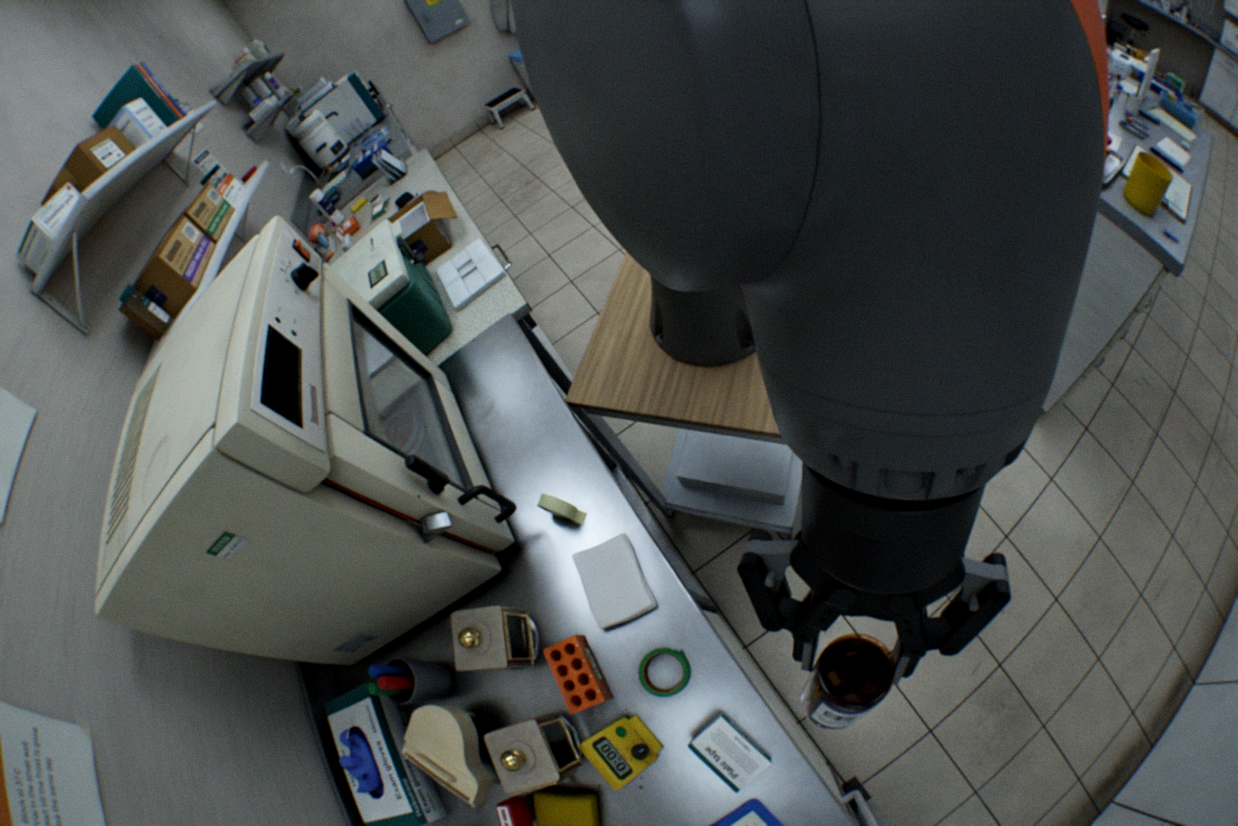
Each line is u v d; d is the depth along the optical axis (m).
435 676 0.542
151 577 0.262
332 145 2.072
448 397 0.772
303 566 0.383
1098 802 0.534
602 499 0.653
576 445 0.709
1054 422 1.216
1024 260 0.065
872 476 0.113
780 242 0.076
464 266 1.105
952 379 0.086
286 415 0.306
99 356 0.447
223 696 0.403
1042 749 0.749
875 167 0.060
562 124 0.081
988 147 0.051
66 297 0.381
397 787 0.442
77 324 0.400
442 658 0.596
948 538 0.127
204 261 0.642
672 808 0.418
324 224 1.746
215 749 0.327
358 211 1.640
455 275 1.081
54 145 0.327
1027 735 0.798
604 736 0.442
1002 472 1.223
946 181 0.058
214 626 0.357
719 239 0.073
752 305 0.125
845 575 0.151
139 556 0.242
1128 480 1.000
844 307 0.090
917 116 0.051
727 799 0.408
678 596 0.556
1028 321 0.074
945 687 0.988
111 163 0.405
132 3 0.564
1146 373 1.109
